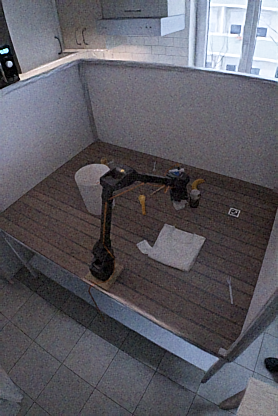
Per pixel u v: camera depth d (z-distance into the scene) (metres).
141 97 1.691
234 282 1.162
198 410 1.370
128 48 2.232
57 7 1.936
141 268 1.246
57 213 1.568
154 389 1.472
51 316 1.851
